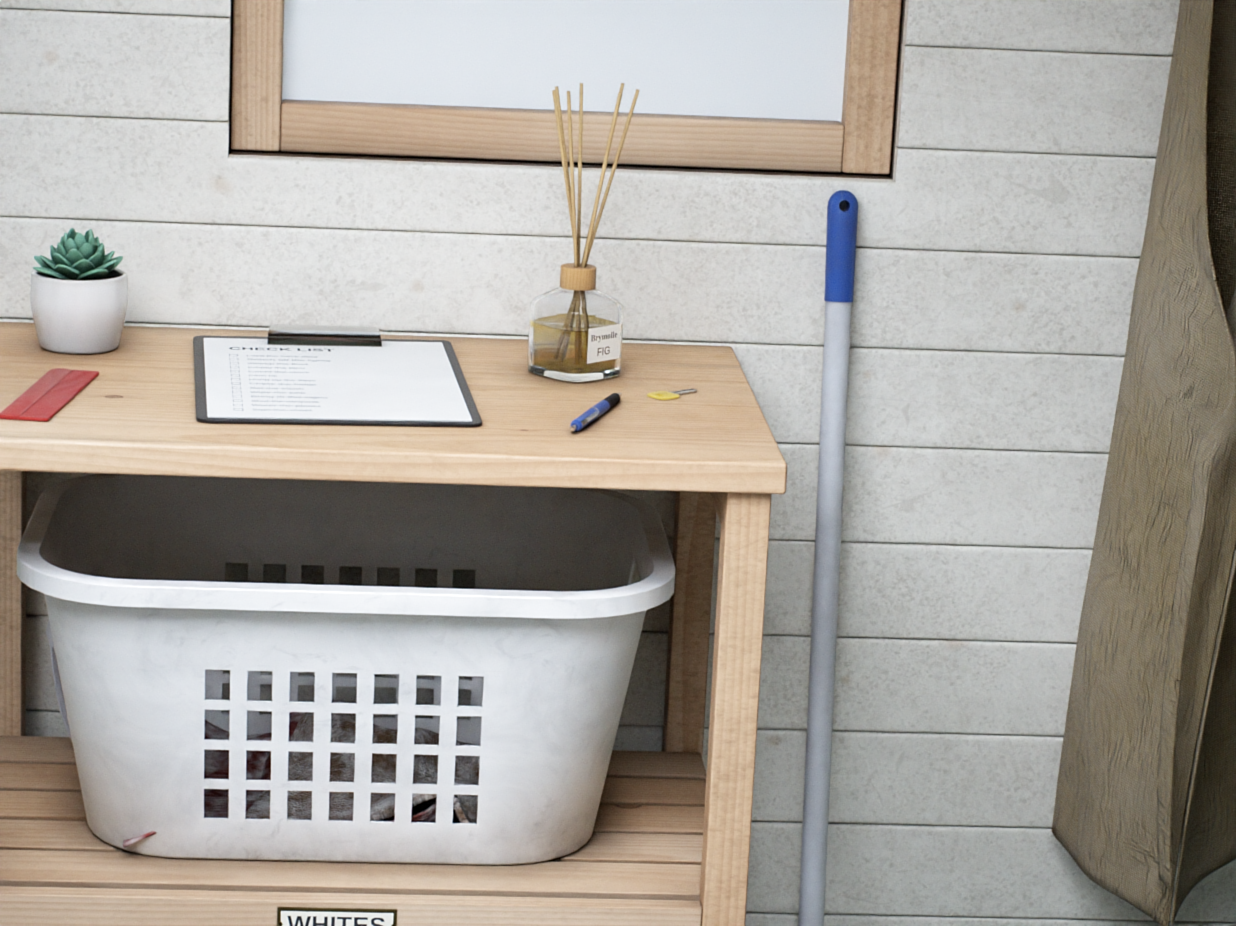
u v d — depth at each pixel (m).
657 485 2.516
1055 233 2.942
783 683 3.030
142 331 2.880
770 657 3.023
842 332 2.911
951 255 2.941
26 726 2.992
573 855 2.721
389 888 2.632
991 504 3.001
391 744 2.637
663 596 2.635
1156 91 2.916
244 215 2.889
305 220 2.894
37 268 2.755
